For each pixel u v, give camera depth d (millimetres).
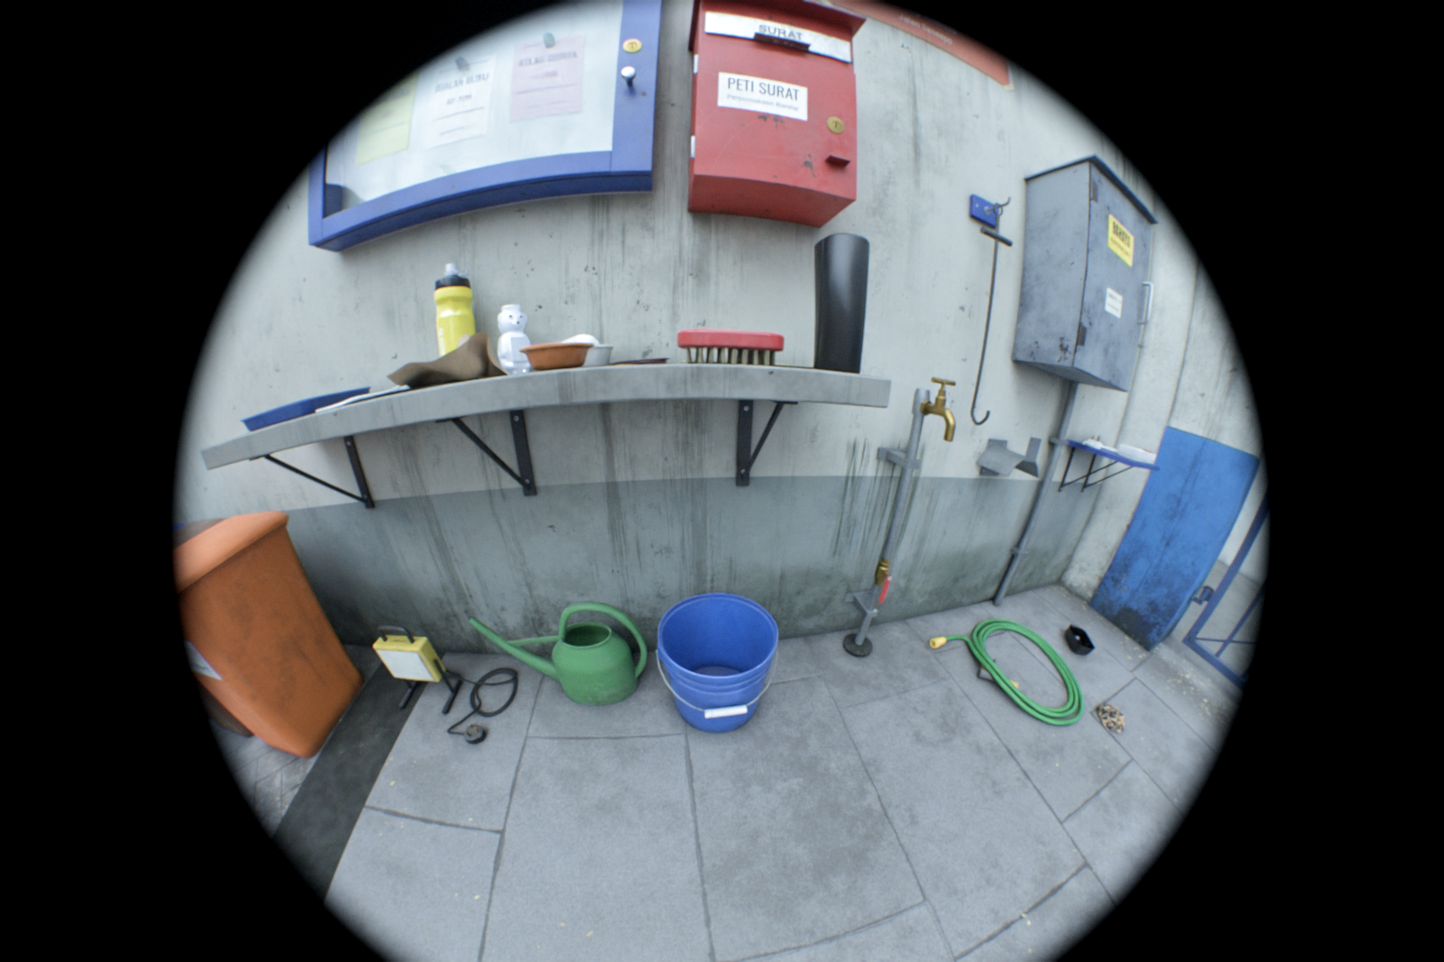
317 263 367
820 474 812
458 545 743
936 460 845
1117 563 968
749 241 553
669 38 310
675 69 352
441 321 442
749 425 725
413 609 802
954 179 499
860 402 440
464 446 643
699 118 328
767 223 539
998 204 487
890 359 702
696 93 308
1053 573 1234
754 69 288
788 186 401
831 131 352
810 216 503
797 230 551
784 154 370
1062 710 674
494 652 915
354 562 701
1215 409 509
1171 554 727
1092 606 1082
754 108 326
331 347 463
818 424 754
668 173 467
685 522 816
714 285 588
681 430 715
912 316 659
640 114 349
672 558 855
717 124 336
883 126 438
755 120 337
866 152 471
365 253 399
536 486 716
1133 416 850
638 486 757
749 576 918
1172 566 721
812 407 733
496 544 761
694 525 823
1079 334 511
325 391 500
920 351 700
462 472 667
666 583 887
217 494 484
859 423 766
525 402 374
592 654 744
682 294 588
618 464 727
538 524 757
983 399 780
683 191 490
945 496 906
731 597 853
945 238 572
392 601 778
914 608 1107
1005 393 779
